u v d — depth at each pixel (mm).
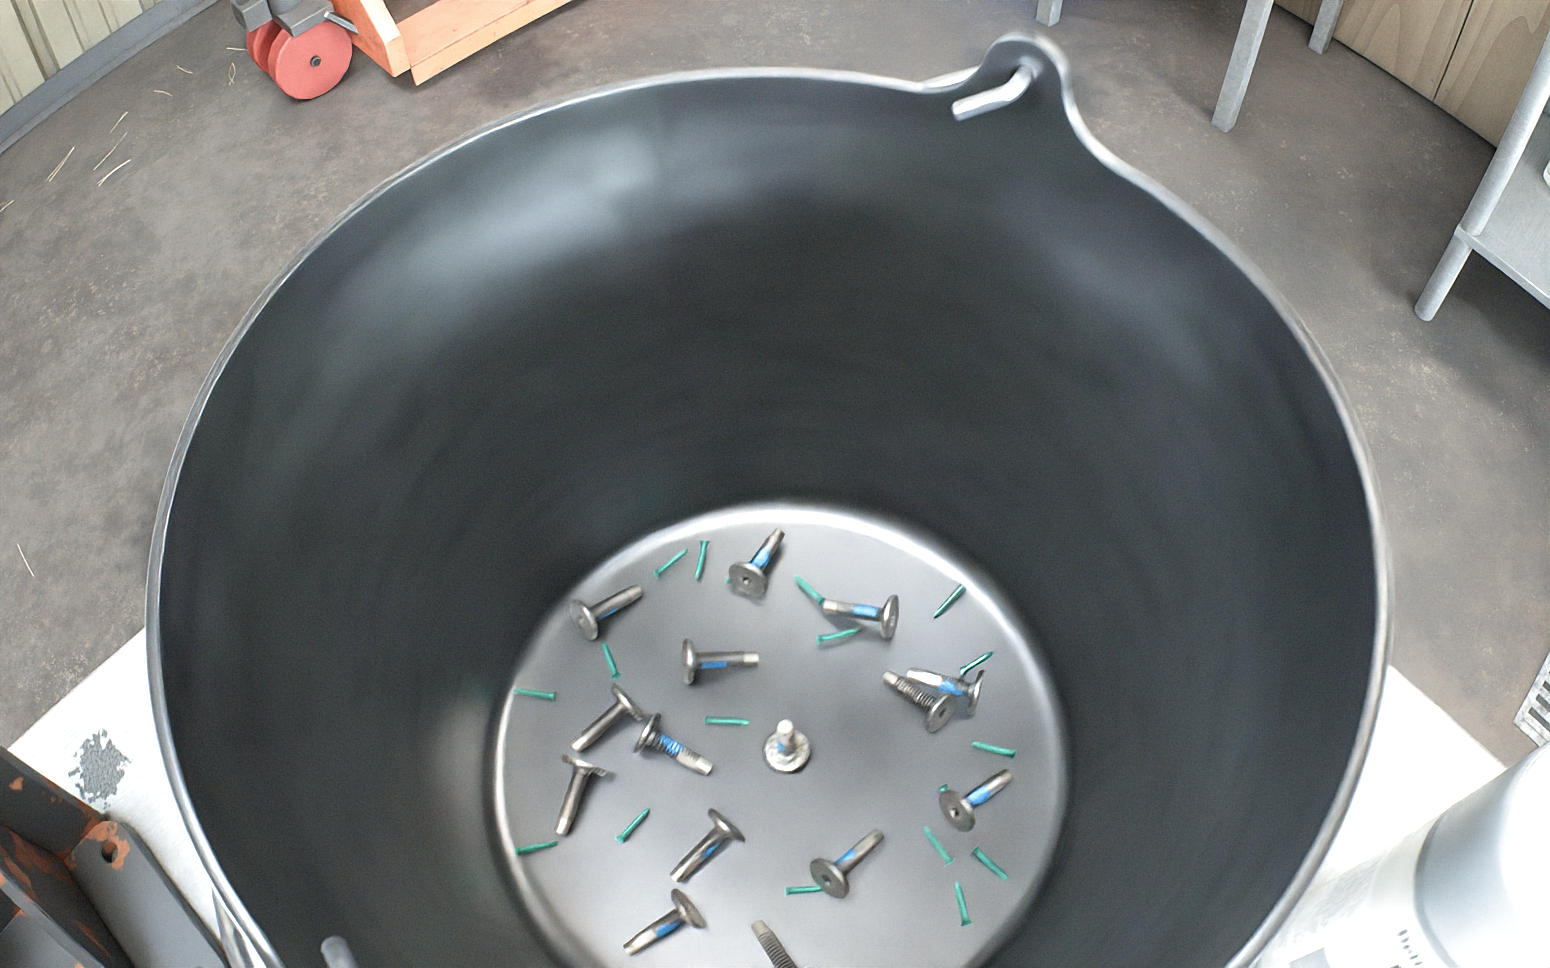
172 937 405
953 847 447
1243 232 1891
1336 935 347
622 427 472
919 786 461
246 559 312
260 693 301
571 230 397
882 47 2161
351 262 341
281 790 288
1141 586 408
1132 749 402
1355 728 244
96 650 1444
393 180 342
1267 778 281
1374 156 2024
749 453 509
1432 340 1765
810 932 428
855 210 411
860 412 486
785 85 376
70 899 386
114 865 420
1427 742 469
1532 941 242
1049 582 473
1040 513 461
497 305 396
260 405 320
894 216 409
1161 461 385
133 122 2118
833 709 480
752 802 458
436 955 307
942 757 468
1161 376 373
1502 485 1603
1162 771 366
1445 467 1622
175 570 274
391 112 2075
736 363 468
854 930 428
